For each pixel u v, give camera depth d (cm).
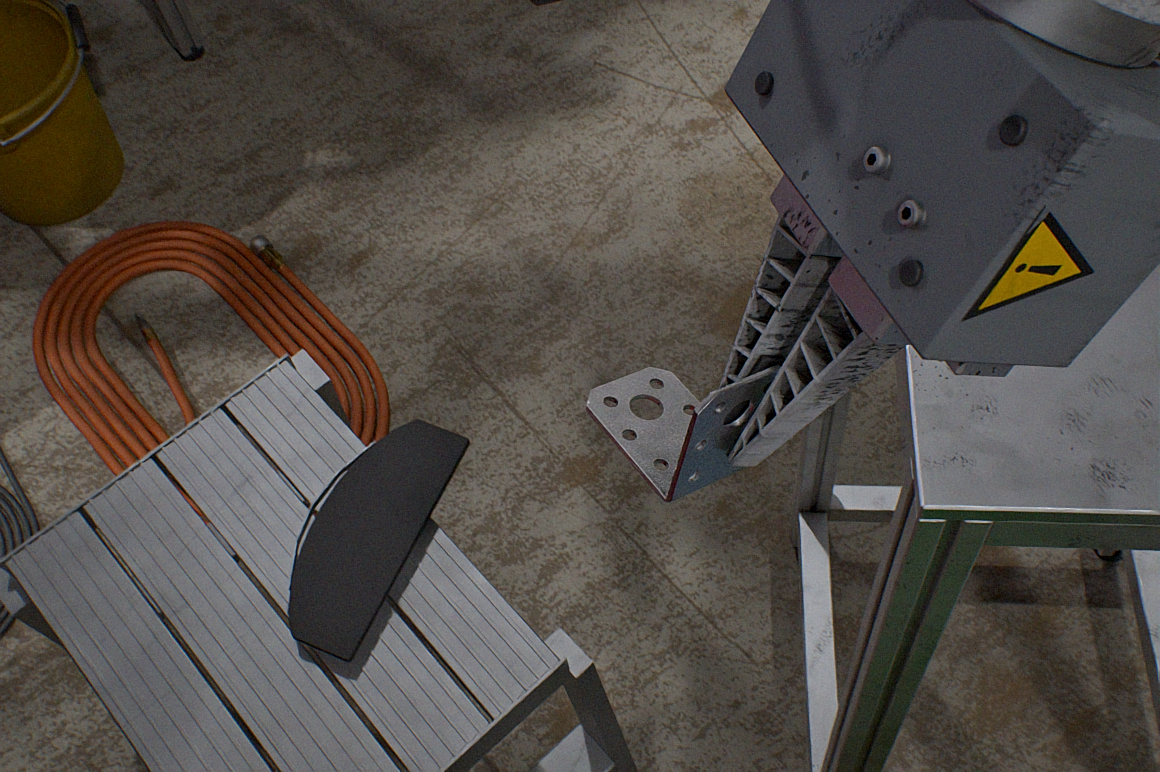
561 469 184.9
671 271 200.9
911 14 29.4
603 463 184.8
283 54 232.2
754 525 177.9
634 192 209.5
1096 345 72.4
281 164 219.1
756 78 33.8
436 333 198.9
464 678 119.1
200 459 133.5
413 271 205.3
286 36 234.4
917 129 29.0
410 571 125.0
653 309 197.6
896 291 29.3
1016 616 168.5
